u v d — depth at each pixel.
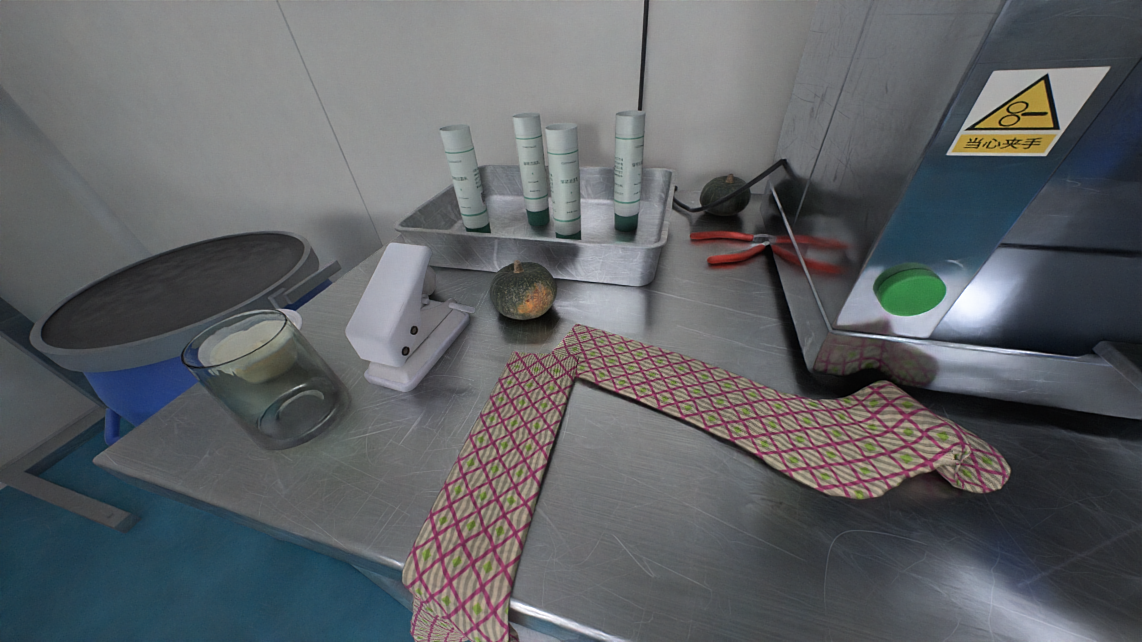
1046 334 0.249
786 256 0.388
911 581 0.196
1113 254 0.317
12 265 1.104
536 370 0.327
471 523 0.229
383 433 0.292
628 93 0.626
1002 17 0.154
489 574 0.207
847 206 0.264
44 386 1.190
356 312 0.305
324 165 0.896
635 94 0.625
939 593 0.192
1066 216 0.313
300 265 0.649
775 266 0.445
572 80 0.637
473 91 0.693
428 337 0.350
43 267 1.159
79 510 1.001
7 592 0.891
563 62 0.624
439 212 0.548
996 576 0.196
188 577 0.891
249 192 1.025
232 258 0.706
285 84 0.789
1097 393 0.242
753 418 0.273
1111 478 0.231
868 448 0.248
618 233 0.532
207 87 0.848
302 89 0.786
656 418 0.287
